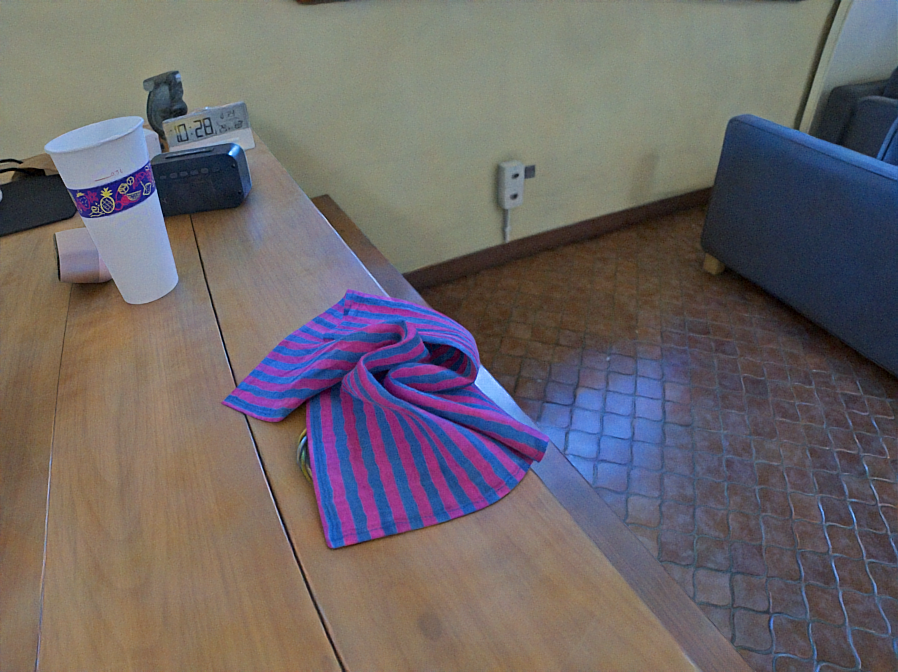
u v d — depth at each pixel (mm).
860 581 913
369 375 321
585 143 1784
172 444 340
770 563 969
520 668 226
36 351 425
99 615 243
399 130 1436
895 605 871
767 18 1847
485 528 289
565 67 1563
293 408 354
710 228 1758
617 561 563
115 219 414
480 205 1725
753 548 1002
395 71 1328
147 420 358
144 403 371
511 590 259
